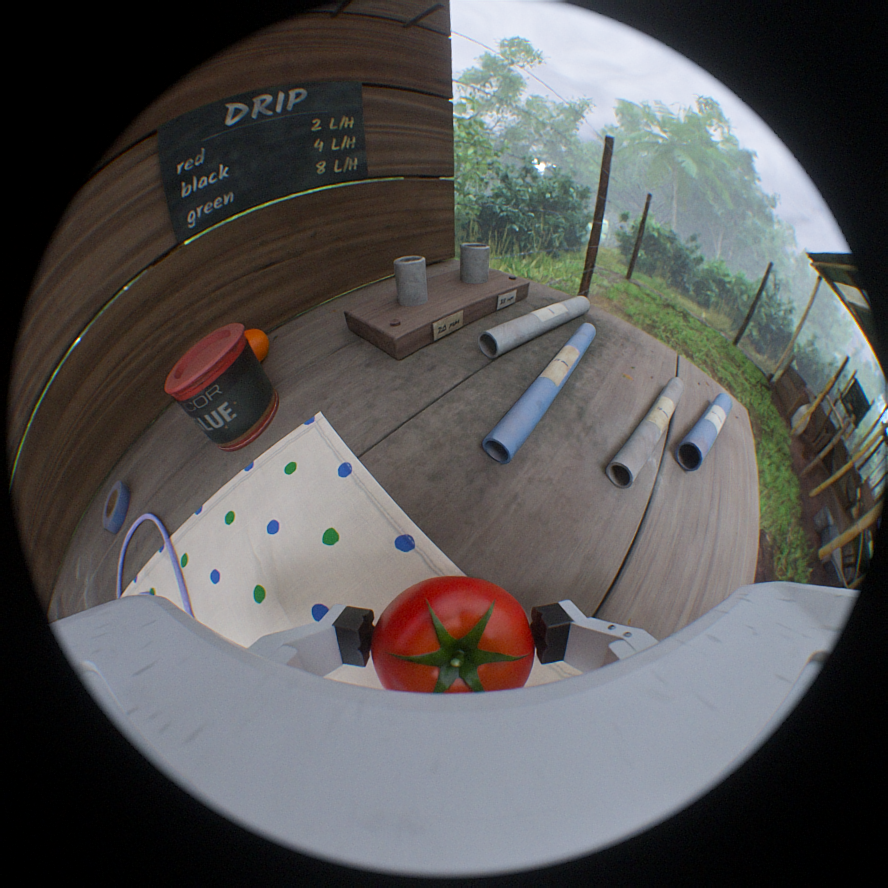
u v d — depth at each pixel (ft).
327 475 0.471
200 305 0.574
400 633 0.193
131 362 0.406
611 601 0.310
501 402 0.595
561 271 9.421
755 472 0.411
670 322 7.370
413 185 0.881
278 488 0.449
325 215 0.735
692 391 0.644
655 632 0.252
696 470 0.449
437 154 0.801
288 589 0.326
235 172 0.331
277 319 0.888
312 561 0.364
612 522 0.400
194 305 0.552
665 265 10.956
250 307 0.758
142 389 0.492
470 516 0.427
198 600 0.270
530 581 0.351
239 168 0.330
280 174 0.464
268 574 0.338
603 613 0.300
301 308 0.948
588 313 0.948
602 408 0.583
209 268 0.521
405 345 0.676
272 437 0.541
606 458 0.490
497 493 0.453
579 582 0.341
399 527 0.409
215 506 0.410
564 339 0.779
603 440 0.520
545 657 0.189
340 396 0.621
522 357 0.711
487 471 0.482
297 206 0.623
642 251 11.084
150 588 0.237
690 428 0.536
